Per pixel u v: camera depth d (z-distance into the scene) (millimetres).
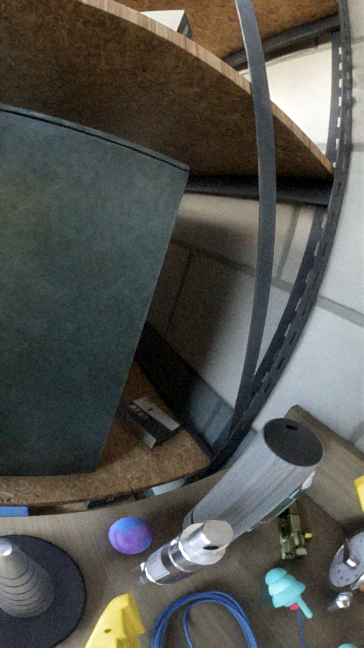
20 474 201
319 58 288
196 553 62
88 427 222
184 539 70
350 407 198
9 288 160
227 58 471
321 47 280
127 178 178
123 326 208
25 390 182
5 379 172
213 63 139
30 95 257
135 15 108
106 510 148
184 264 565
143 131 330
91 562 91
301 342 289
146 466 284
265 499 100
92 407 217
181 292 552
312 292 259
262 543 117
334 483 153
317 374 253
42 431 199
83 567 85
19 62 171
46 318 177
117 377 220
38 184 152
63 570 75
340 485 146
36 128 141
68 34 127
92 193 170
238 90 159
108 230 182
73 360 195
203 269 503
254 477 110
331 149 264
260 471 108
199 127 261
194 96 192
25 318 170
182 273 565
